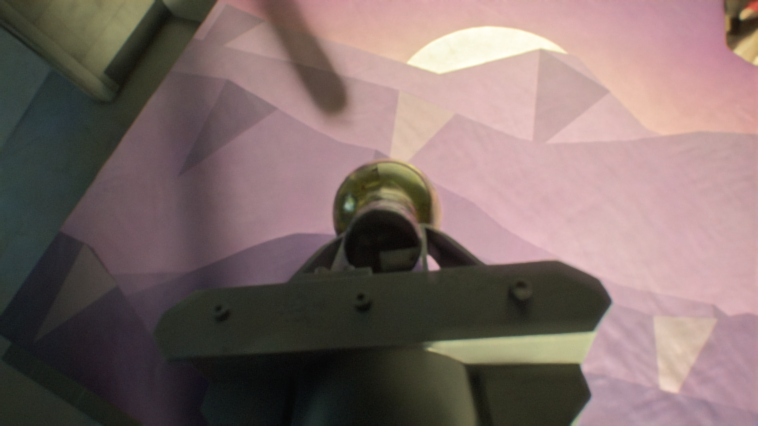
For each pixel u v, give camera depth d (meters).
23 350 0.592
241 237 0.606
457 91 0.648
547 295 0.082
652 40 0.631
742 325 0.470
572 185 0.562
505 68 0.651
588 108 0.603
